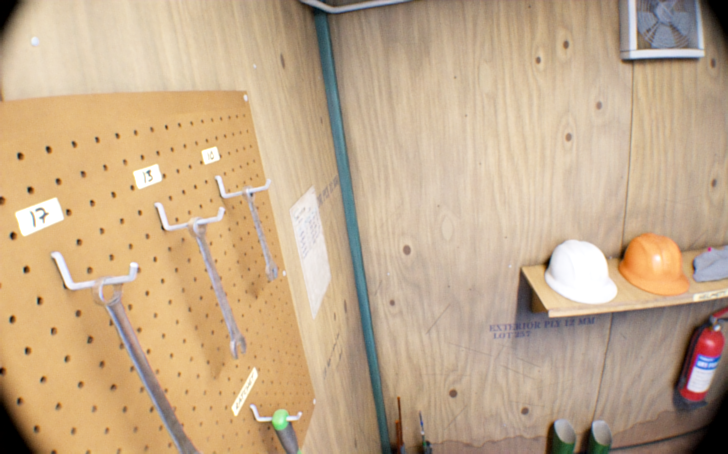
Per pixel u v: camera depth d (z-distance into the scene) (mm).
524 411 1646
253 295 556
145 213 344
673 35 1060
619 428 1621
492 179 1312
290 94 870
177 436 284
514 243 1381
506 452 1752
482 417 1688
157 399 271
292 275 781
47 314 230
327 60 1206
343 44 1226
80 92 293
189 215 416
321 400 897
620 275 1220
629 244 1233
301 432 690
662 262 1084
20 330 206
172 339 365
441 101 1247
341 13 1194
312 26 1130
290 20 911
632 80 1138
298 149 896
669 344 1436
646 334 1434
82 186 272
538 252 1380
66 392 235
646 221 1282
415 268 1470
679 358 1452
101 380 269
